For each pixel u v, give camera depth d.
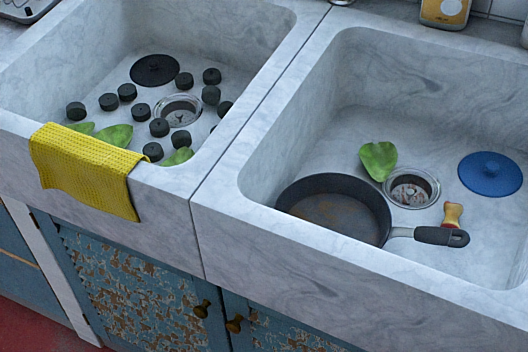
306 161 1.221
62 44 1.283
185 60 1.451
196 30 1.404
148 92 1.390
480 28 1.185
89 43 1.351
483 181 1.163
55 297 1.677
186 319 1.353
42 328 1.863
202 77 1.410
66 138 1.038
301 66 1.126
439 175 1.187
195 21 1.387
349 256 0.863
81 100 1.373
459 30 1.185
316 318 1.010
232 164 0.985
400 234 1.037
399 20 1.194
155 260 1.225
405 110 1.275
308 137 1.211
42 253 1.490
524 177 1.169
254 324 1.222
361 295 0.899
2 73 1.173
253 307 1.165
